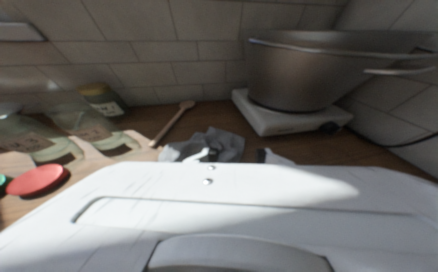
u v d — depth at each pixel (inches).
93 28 9.87
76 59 11.30
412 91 9.07
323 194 2.33
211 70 14.34
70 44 10.40
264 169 3.18
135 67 12.69
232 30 11.59
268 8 10.76
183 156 9.24
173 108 16.12
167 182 2.85
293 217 2.01
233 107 16.50
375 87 10.85
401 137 10.03
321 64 6.62
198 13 10.24
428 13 7.88
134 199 2.51
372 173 2.85
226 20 10.92
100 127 9.73
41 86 12.59
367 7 10.31
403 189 2.36
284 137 12.04
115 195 2.53
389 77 9.97
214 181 2.82
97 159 9.81
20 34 9.19
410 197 2.18
